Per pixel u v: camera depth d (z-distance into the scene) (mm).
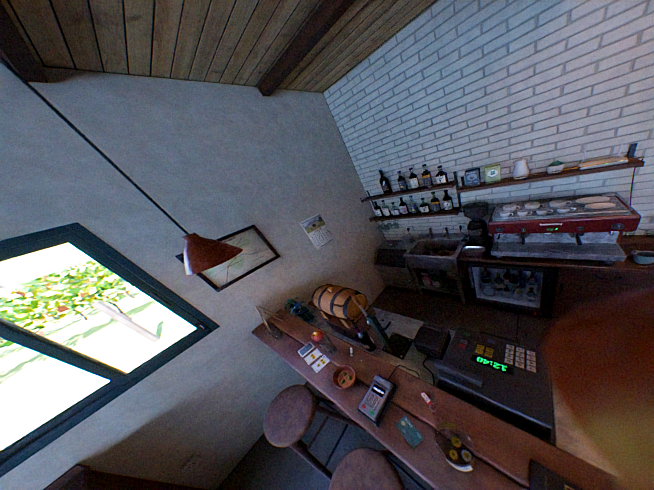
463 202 1959
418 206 2264
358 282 2495
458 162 1744
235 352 1449
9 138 798
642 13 921
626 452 93
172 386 1192
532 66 1190
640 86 1045
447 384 817
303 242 1862
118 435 1037
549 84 1199
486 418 662
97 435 986
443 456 612
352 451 900
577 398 117
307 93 1850
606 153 1259
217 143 1329
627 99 1091
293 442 1014
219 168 1342
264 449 1517
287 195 1725
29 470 851
